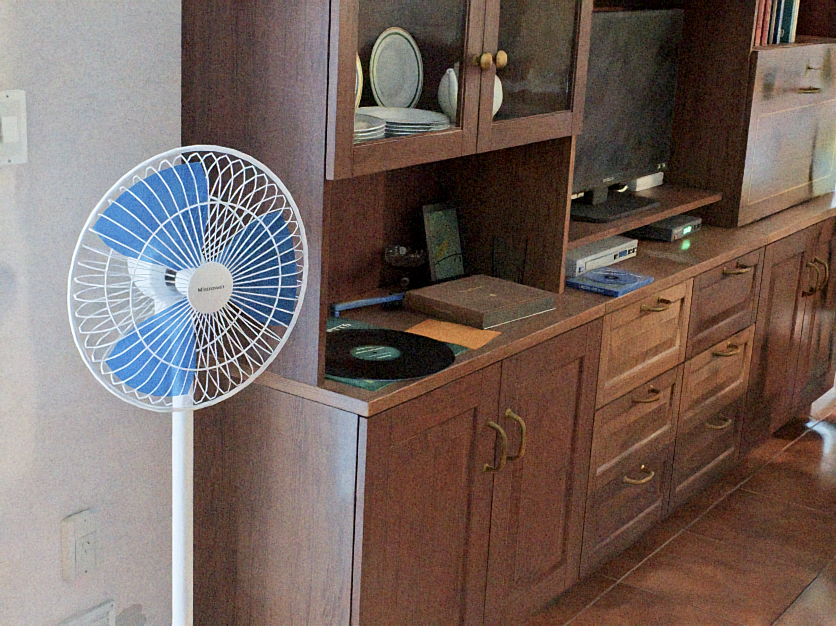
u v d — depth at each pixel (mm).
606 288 2945
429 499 2434
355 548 2286
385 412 2251
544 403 2742
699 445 3564
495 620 2755
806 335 4149
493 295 2755
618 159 3375
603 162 3309
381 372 2331
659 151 3572
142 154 2266
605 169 3326
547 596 2945
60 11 2063
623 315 2977
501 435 2538
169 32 2261
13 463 2169
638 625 3046
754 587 3256
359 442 2231
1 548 2185
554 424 2801
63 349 2208
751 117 3627
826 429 4365
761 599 3198
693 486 3579
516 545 2769
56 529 2278
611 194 3506
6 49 1994
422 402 2343
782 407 4095
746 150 3647
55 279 2164
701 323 3390
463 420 2489
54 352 2193
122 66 2190
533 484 2776
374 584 2333
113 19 2154
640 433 3203
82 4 2095
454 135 2419
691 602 3165
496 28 2462
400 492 2348
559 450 2847
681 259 3313
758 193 3793
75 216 2172
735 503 3744
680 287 3219
